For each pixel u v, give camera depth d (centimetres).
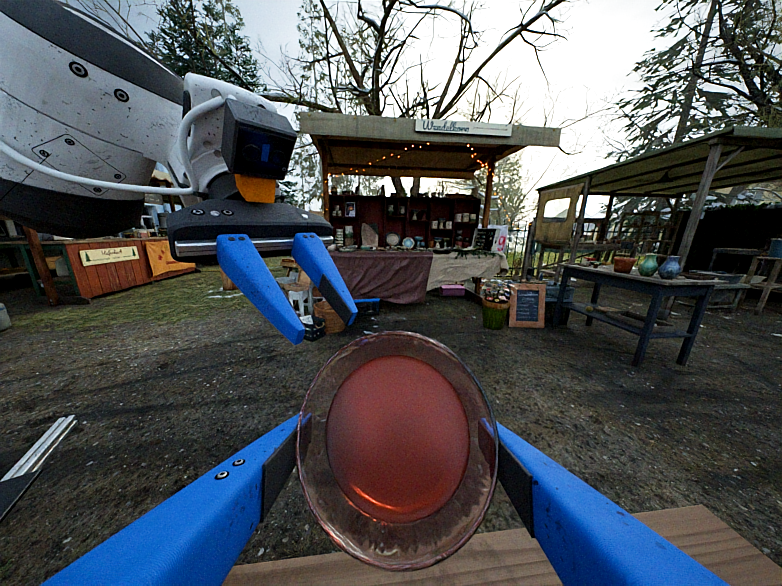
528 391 170.5
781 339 259.3
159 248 478.2
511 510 97.9
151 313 311.5
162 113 20.8
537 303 280.9
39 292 339.2
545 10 446.0
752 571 26.2
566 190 526.9
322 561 26.5
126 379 178.3
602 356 219.4
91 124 18.3
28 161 16.9
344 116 217.2
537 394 167.5
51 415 143.8
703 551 27.8
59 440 40.2
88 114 17.9
